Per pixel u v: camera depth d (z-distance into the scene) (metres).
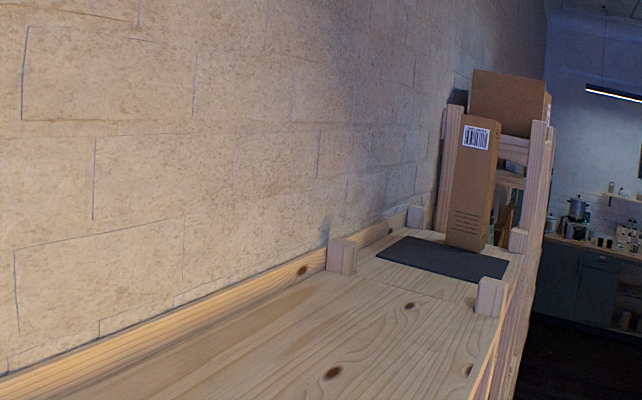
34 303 0.378
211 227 0.594
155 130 0.492
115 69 0.429
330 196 0.873
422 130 1.327
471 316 0.736
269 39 0.643
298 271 0.784
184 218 0.550
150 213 0.501
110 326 0.464
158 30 0.473
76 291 0.420
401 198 1.233
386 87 1.047
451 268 0.942
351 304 0.729
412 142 1.252
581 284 5.799
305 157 0.776
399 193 1.213
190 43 0.517
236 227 0.640
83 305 0.430
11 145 0.342
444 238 1.182
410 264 0.940
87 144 0.416
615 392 4.374
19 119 0.348
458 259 1.007
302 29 0.712
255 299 0.683
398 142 1.156
